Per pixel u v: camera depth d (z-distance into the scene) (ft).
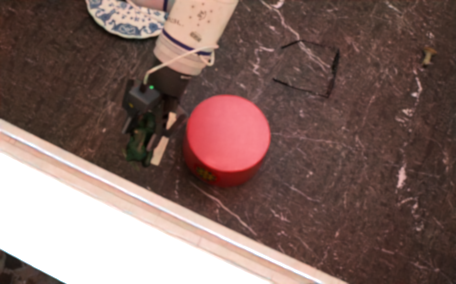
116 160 5.585
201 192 5.458
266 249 3.121
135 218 3.196
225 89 5.851
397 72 5.905
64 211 3.608
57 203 3.551
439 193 5.408
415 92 5.817
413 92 5.817
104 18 6.107
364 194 5.423
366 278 5.122
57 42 6.067
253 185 5.476
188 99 5.814
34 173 3.327
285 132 5.672
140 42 6.058
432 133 5.644
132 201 3.263
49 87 5.877
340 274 5.143
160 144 5.639
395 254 5.198
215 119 5.404
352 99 5.796
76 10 6.208
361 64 5.943
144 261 3.668
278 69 5.929
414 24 6.121
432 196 5.399
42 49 6.038
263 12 6.183
